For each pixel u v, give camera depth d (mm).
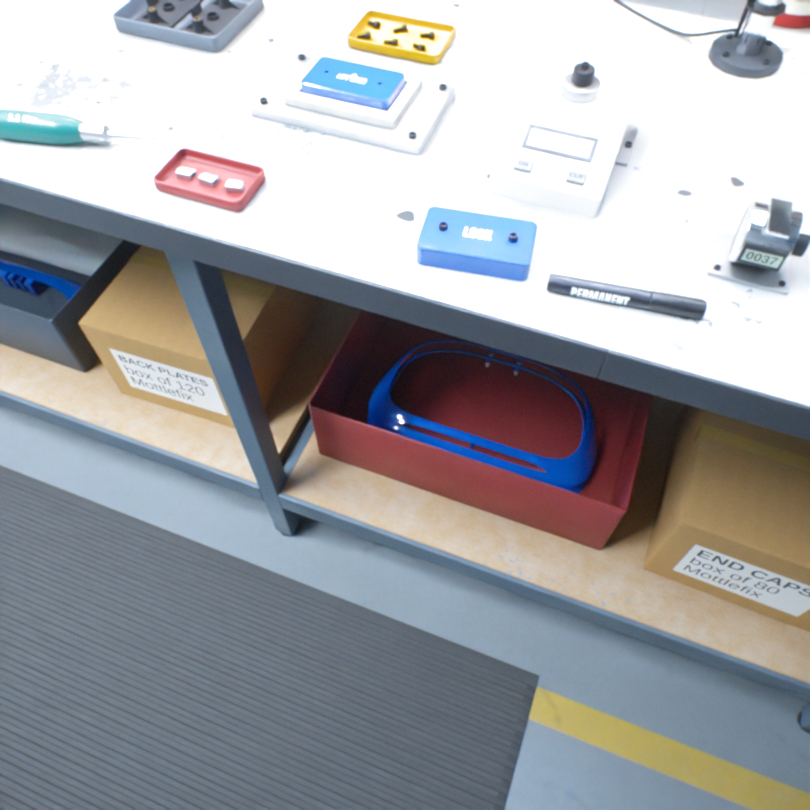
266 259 631
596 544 1182
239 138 726
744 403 550
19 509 1458
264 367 1311
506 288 601
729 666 1110
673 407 1372
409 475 1238
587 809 1151
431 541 1211
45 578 1374
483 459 1267
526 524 1220
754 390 540
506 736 1209
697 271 613
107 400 1385
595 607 1140
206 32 834
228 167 690
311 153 711
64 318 1311
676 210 659
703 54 818
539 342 583
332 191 676
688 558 1088
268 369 1333
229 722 1221
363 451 1230
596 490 1263
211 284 815
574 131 657
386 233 642
